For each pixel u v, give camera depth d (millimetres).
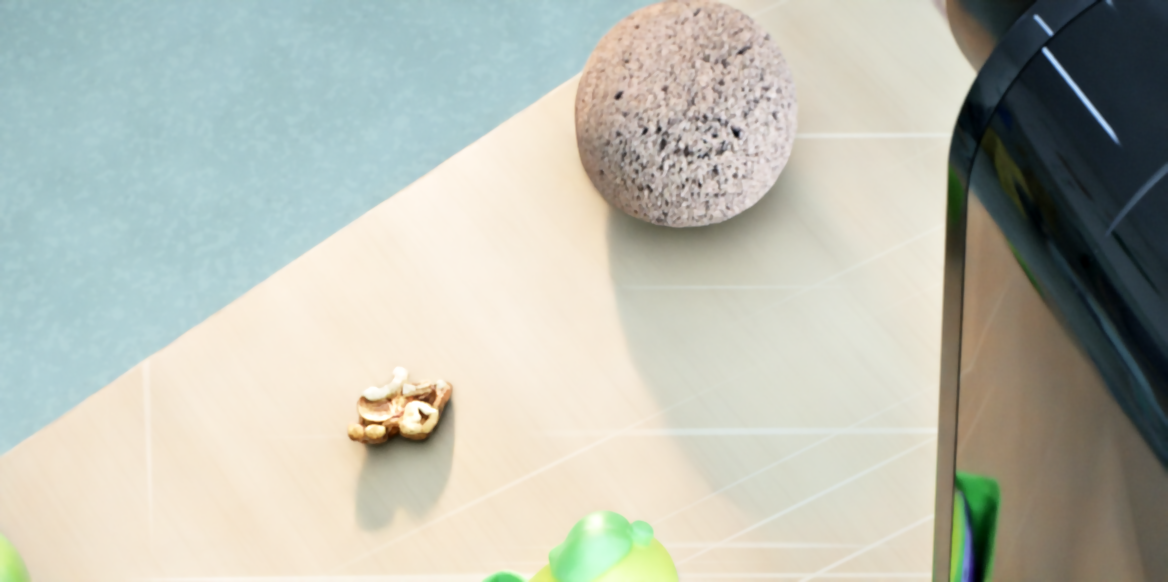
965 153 498
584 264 1014
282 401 995
